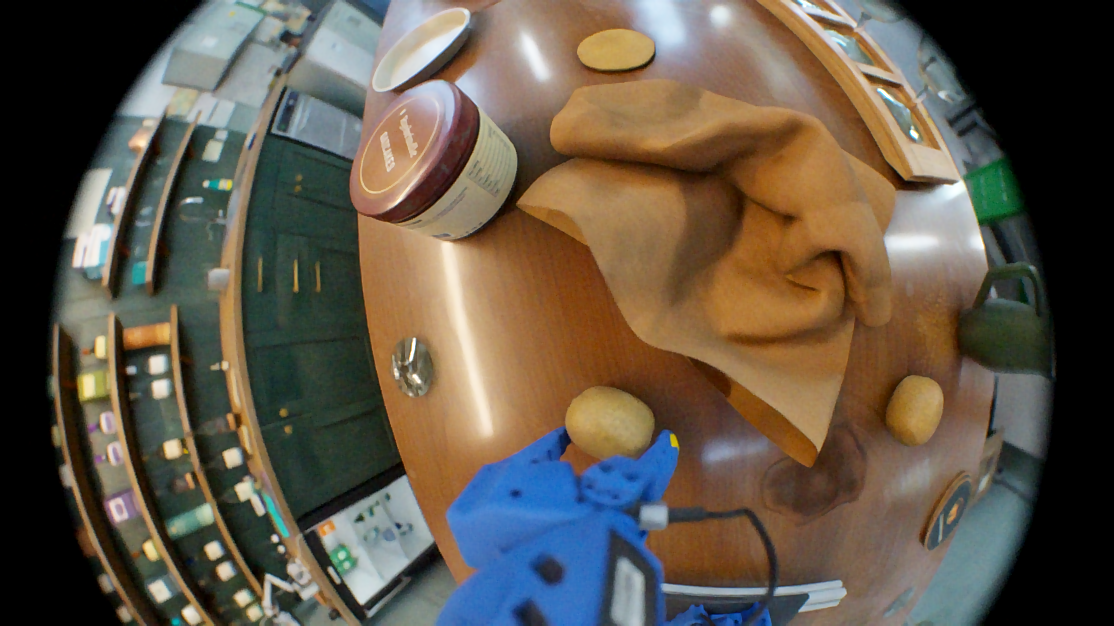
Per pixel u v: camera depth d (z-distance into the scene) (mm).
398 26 189
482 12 150
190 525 394
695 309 147
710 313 147
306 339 987
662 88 116
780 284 118
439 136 108
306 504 821
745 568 157
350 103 1227
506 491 84
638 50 119
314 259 1036
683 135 100
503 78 162
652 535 180
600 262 122
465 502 90
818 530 133
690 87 115
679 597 154
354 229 1279
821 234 72
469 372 210
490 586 57
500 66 161
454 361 213
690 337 139
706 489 163
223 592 427
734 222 128
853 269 76
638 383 170
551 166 166
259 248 739
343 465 1065
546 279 180
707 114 113
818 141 57
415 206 130
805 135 62
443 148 108
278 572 800
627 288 132
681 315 146
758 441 148
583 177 135
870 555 108
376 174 125
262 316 775
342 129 1088
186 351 606
